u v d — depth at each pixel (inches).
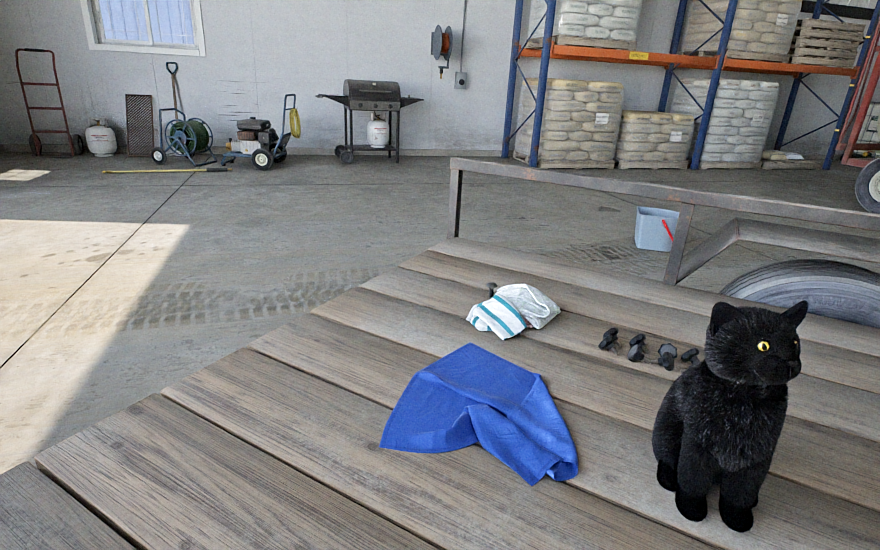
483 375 38.91
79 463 28.32
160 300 95.86
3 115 230.36
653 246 141.55
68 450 29.21
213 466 28.62
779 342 22.88
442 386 37.23
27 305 91.15
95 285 100.74
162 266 112.01
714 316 24.19
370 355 40.91
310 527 25.12
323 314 47.33
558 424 33.22
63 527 24.44
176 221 144.72
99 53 232.06
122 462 28.55
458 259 63.90
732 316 24.21
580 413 35.08
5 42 221.08
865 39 298.38
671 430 28.89
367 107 246.09
